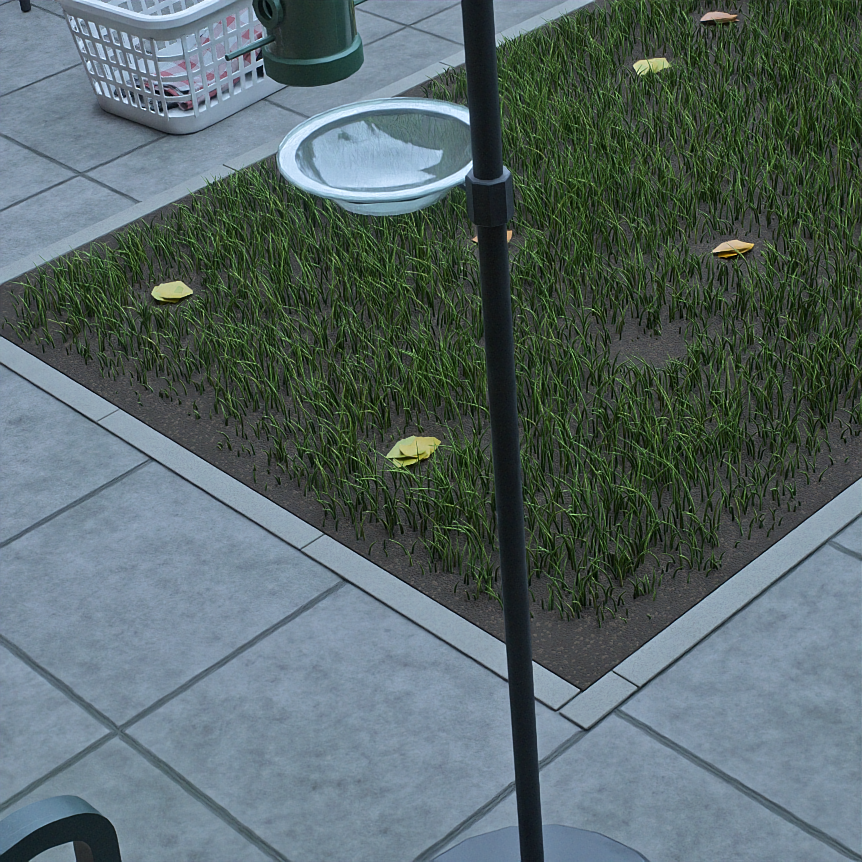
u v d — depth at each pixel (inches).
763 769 90.24
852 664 95.75
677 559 103.30
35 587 105.71
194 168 147.03
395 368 120.94
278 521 108.68
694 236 132.21
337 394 114.39
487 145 59.04
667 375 118.16
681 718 93.47
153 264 134.59
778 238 130.62
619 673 96.15
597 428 112.90
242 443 115.46
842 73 149.12
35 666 100.22
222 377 121.73
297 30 51.28
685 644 97.55
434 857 85.40
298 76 51.88
